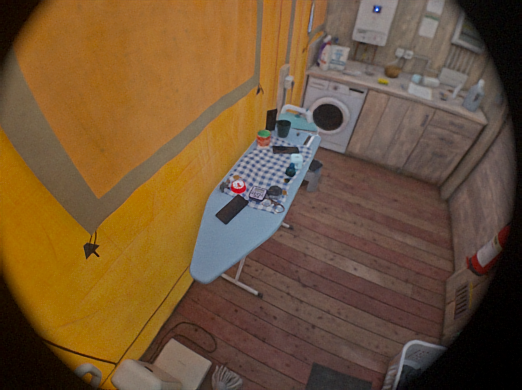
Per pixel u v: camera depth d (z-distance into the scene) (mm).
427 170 2288
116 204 740
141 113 718
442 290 1593
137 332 1162
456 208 2021
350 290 1636
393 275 1706
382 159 2474
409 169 2384
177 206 1121
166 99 799
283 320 1497
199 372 1214
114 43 556
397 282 1665
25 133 432
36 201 517
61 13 410
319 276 1716
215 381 1094
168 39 703
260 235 990
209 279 856
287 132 1459
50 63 439
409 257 1809
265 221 1040
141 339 1217
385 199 2255
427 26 2004
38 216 531
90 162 609
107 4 500
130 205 836
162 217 1035
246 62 1211
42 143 471
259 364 1308
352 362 1300
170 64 749
